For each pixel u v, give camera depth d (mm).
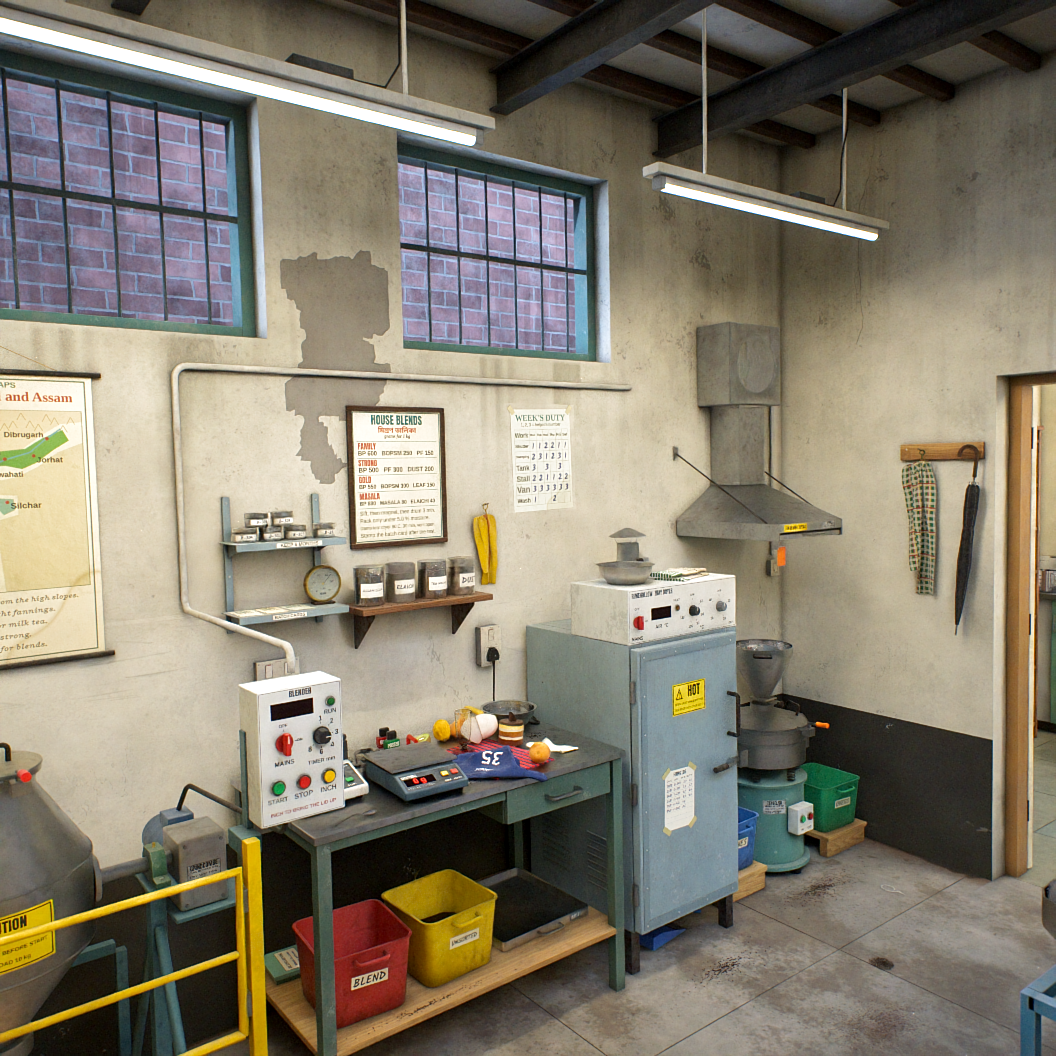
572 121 3646
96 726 2646
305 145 2969
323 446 3042
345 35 3041
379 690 3207
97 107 3921
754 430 4142
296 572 3002
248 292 2963
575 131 3658
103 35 1797
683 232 4057
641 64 3493
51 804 2108
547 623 3556
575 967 3230
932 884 3805
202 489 2806
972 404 3777
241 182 2937
